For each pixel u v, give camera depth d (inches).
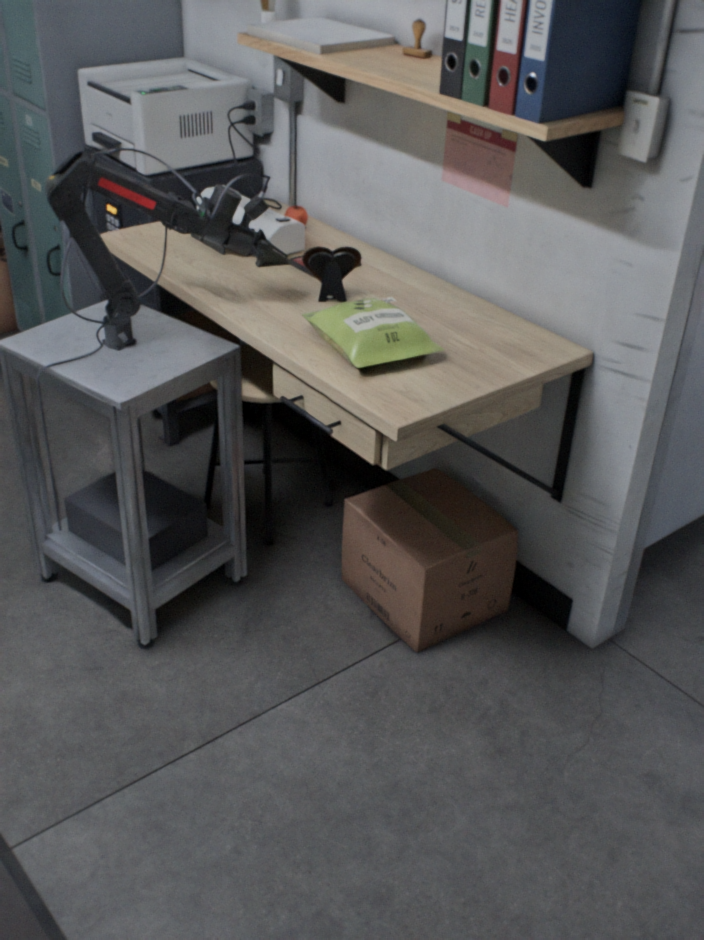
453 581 92.48
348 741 85.59
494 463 98.94
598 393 85.34
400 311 82.93
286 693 90.01
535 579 99.21
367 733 86.41
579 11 66.51
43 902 72.01
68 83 113.14
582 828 78.98
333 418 79.88
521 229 86.38
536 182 83.41
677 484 98.01
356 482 118.70
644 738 86.96
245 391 100.14
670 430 86.05
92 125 112.31
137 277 116.02
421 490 99.57
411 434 73.93
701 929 72.09
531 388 80.87
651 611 101.00
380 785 81.83
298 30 90.87
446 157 90.75
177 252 99.73
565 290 84.63
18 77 116.77
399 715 88.25
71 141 116.37
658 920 72.57
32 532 98.61
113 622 97.06
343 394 76.80
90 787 80.73
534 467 94.56
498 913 72.62
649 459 86.16
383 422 73.79
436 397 76.63
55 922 70.75
